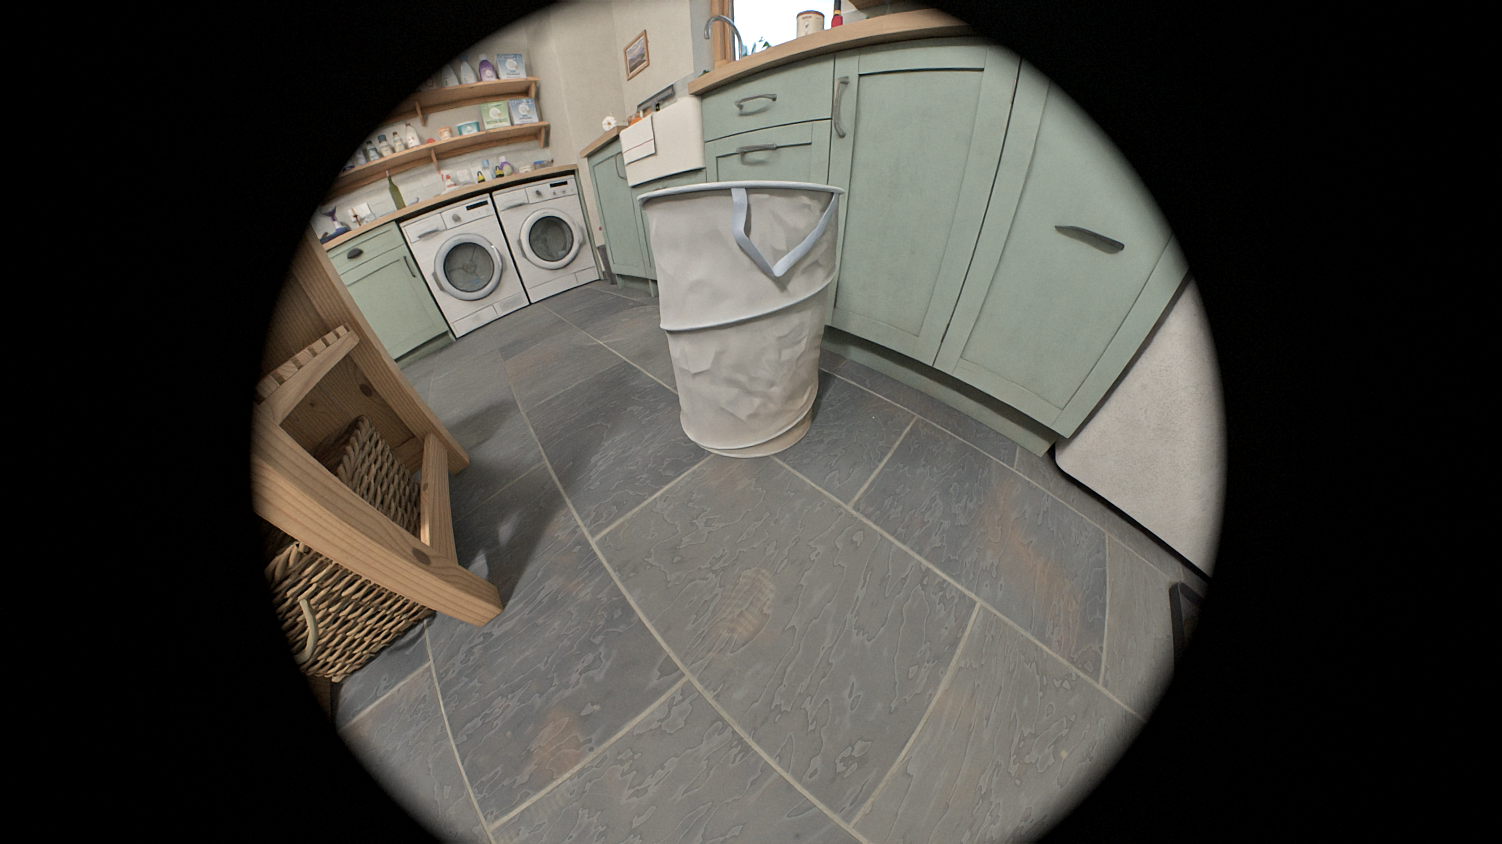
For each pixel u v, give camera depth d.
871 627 0.385
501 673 0.328
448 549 0.372
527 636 0.375
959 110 0.293
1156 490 0.329
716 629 0.398
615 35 0.906
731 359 0.465
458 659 0.330
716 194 0.285
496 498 0.572
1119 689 0.218
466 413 0.835
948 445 0.640
